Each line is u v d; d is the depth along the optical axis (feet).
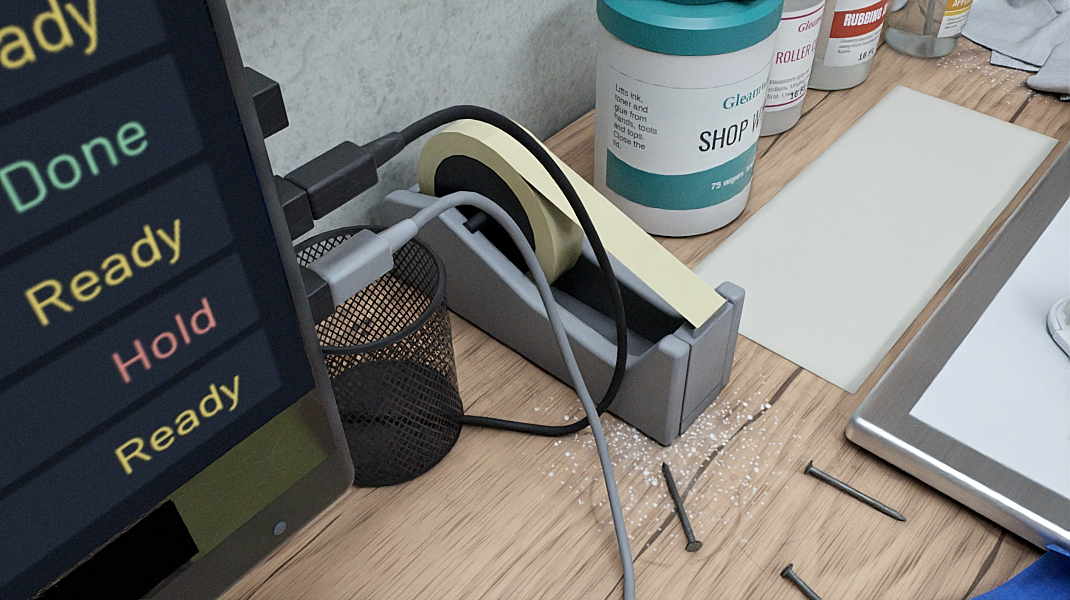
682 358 1.366
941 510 1.417
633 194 1.855
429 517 1.431
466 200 1.064
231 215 0.726
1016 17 2.543
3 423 0.654
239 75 0.682
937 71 2.368
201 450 0.821
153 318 0.714
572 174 1.492
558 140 2.182
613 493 1.353
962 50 2.443
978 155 2.090
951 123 2.188
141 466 0.774
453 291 1.705
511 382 1.630
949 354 1.560
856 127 2.186
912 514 1.413
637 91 1.693
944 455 1.408
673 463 1.494
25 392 0.656
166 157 0.657
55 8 0.552
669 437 1.492
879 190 2.005
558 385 1.622
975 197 1.978
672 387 1.404
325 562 1.379
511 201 1.524
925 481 1.424
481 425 1.545
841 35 2.195
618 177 1.858
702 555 1.371
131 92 0.614
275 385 0.857
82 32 0.571
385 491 1.469
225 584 0.944
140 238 0.672
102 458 0.738
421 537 1.406
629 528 1.408
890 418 1.463
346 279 0.944
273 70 1.508
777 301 1.760
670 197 1.825
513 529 1.412
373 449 1.407
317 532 1.417
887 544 1.376
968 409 1.468
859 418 1.467
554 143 2.173
